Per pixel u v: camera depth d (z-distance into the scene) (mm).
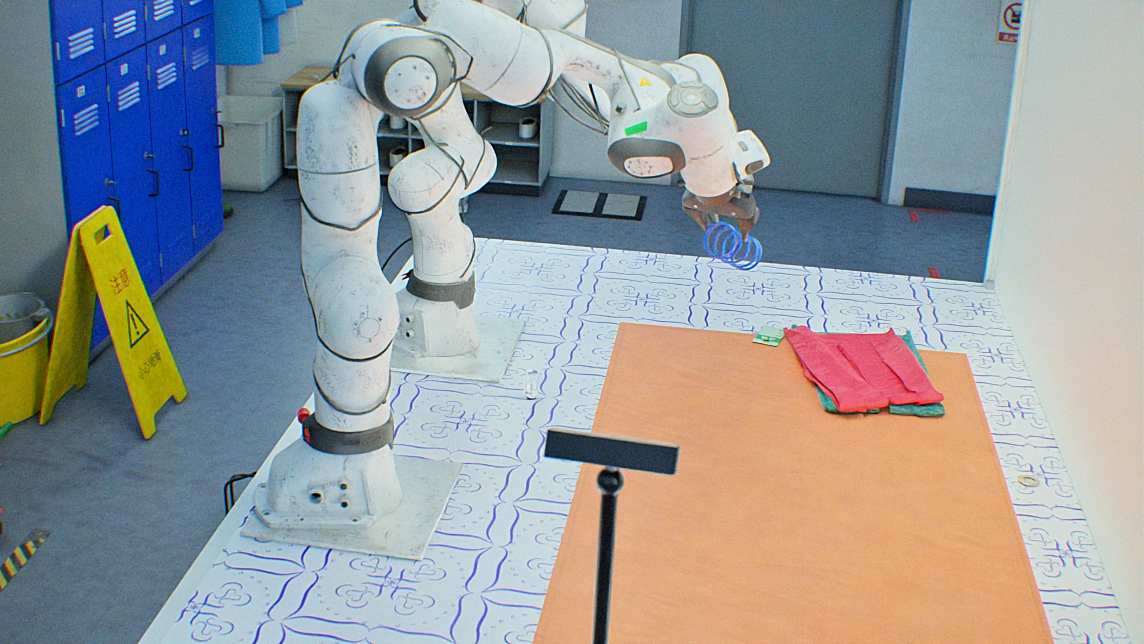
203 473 3419
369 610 1700
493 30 1703
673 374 2403
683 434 2189
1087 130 2144
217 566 1773
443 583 1766
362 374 1805
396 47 1619
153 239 4340
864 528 1926
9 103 3606
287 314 4422
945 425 2244
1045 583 1791
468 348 2441
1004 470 2099
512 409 2254
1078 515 1967
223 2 4807
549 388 2334
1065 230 2256
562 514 1944
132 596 2885
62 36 3542
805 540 1893
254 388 3897
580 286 2788
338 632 1652
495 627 1679
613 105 1903
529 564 1818
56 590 2881
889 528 1927
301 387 3917
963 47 5484
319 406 1853
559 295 2738
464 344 2434
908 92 5599
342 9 5815
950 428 2234
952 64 5521
